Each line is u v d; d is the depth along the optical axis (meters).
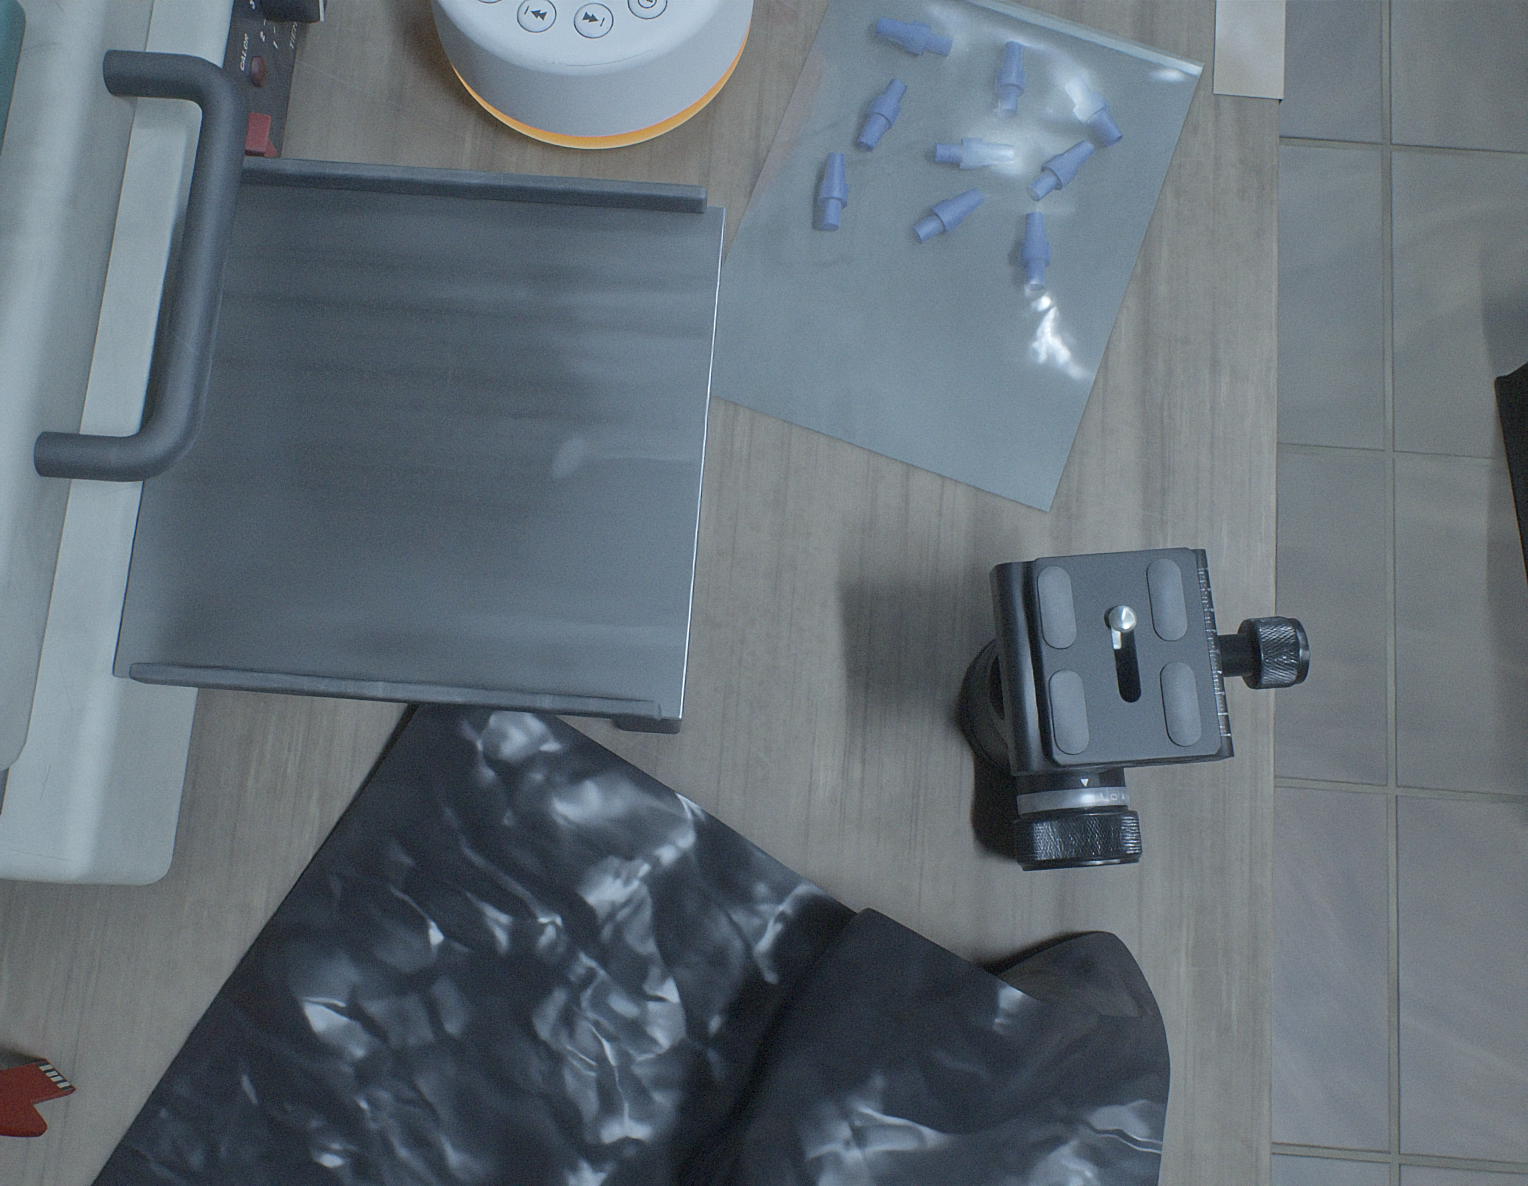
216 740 0.444
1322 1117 1.182
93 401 0.394
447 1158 0.417
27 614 0.353
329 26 0.490
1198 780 0.440
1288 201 1.336
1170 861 0.435
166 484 0.386
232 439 0.388
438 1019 0.423
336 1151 0.415
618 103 0.445
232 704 0.446
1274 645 0.356
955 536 0.455
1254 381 0.464
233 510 0.384
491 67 0.440
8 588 0.343
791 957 0.427
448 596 0.379
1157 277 0.471
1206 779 0.440
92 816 0.375
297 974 0.422
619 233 0.399
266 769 0.442
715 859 0.432
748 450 0.461
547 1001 0.422
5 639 0.344
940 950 0.379
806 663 0.448
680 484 0.385
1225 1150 0.420
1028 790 0.411
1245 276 0.471
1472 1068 1.189
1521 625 1.259
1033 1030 0.364
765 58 0.487
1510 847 1.223
